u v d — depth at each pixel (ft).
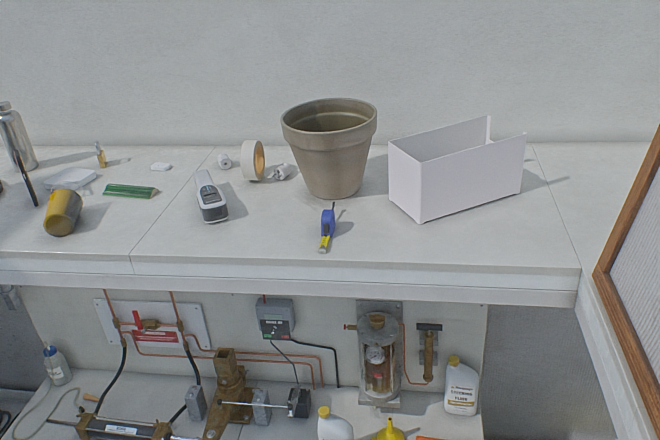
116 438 5.849
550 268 3.655
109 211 4.775
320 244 4.014
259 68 5.374
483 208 4.354
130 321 6.395
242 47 5.292
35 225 4.657
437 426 5.928
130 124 5.929
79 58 5.614
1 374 8.352
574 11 4.687
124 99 5.782
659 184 2.892
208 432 5.618
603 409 6.814
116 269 4.262
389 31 5.005
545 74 4.998
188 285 4.239
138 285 4.317
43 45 5.598
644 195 3.025
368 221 4.313
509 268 3.704
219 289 4.213
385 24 4.978
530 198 4.433
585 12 4.677
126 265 4.224
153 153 5.822
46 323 6.710
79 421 5.941
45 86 5.843
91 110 5.912
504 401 6.998
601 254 3.377
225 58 5.376
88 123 6.003
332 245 4.055
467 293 3.869
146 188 4.964
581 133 5.233
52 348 6.671
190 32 5.294
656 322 2.698
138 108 5.812
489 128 4.650
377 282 3.953
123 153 5.878
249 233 4.291
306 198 4.718
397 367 6.160
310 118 4.836
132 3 5.233
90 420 5.966
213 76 5.493
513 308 6.200
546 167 4.876
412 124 5.435
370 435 5.891
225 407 5.914
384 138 5.558
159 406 6.449
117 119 5.921
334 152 4.278
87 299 6.376
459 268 3.767
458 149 4.661
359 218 4.361
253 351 6.422
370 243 4.041
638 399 2.688
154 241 4.294
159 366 6.811
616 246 3.218
